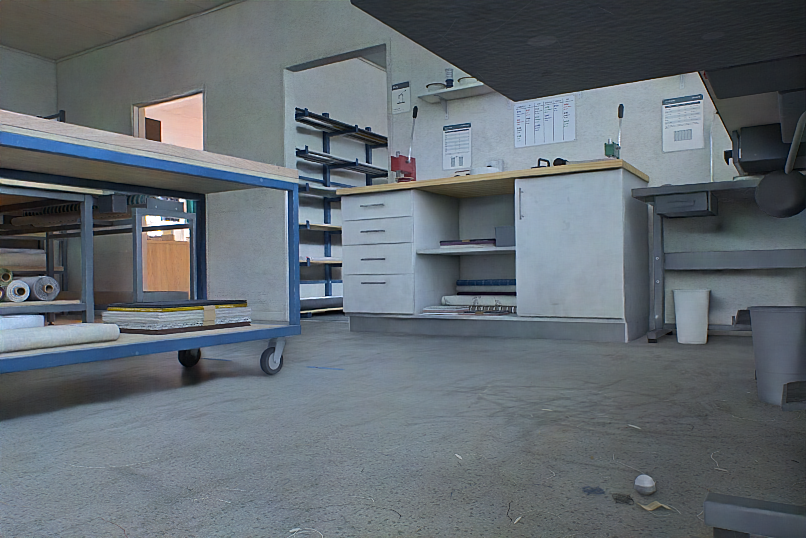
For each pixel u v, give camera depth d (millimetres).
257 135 5265
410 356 2746
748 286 3396
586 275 3203
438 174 4376
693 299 3037
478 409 1648
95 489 1066
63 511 967
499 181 3515
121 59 6206
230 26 5423
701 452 1229
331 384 2063
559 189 3274
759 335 1676
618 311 3122
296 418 1575
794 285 3287
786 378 1627
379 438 1369
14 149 1685
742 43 296
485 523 894
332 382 2102
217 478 1113
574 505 958
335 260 5821
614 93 3756
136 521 922
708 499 823
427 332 3755
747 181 2852
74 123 6622
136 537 865
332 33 4851
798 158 1652
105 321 2147
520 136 4059
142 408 1728
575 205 3231
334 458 1224
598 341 3233
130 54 6133
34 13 5591
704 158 3505
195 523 911
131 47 6124
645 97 3665
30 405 1796
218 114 5505
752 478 1072
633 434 1372
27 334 1614
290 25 5071
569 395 1818
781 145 1601
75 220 4594
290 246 2344
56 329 1691
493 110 4160
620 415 1556
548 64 320
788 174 1150
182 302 2270
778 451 1229
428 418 1553
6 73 6359
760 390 1693
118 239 6245
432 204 3954
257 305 5273
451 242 3931
